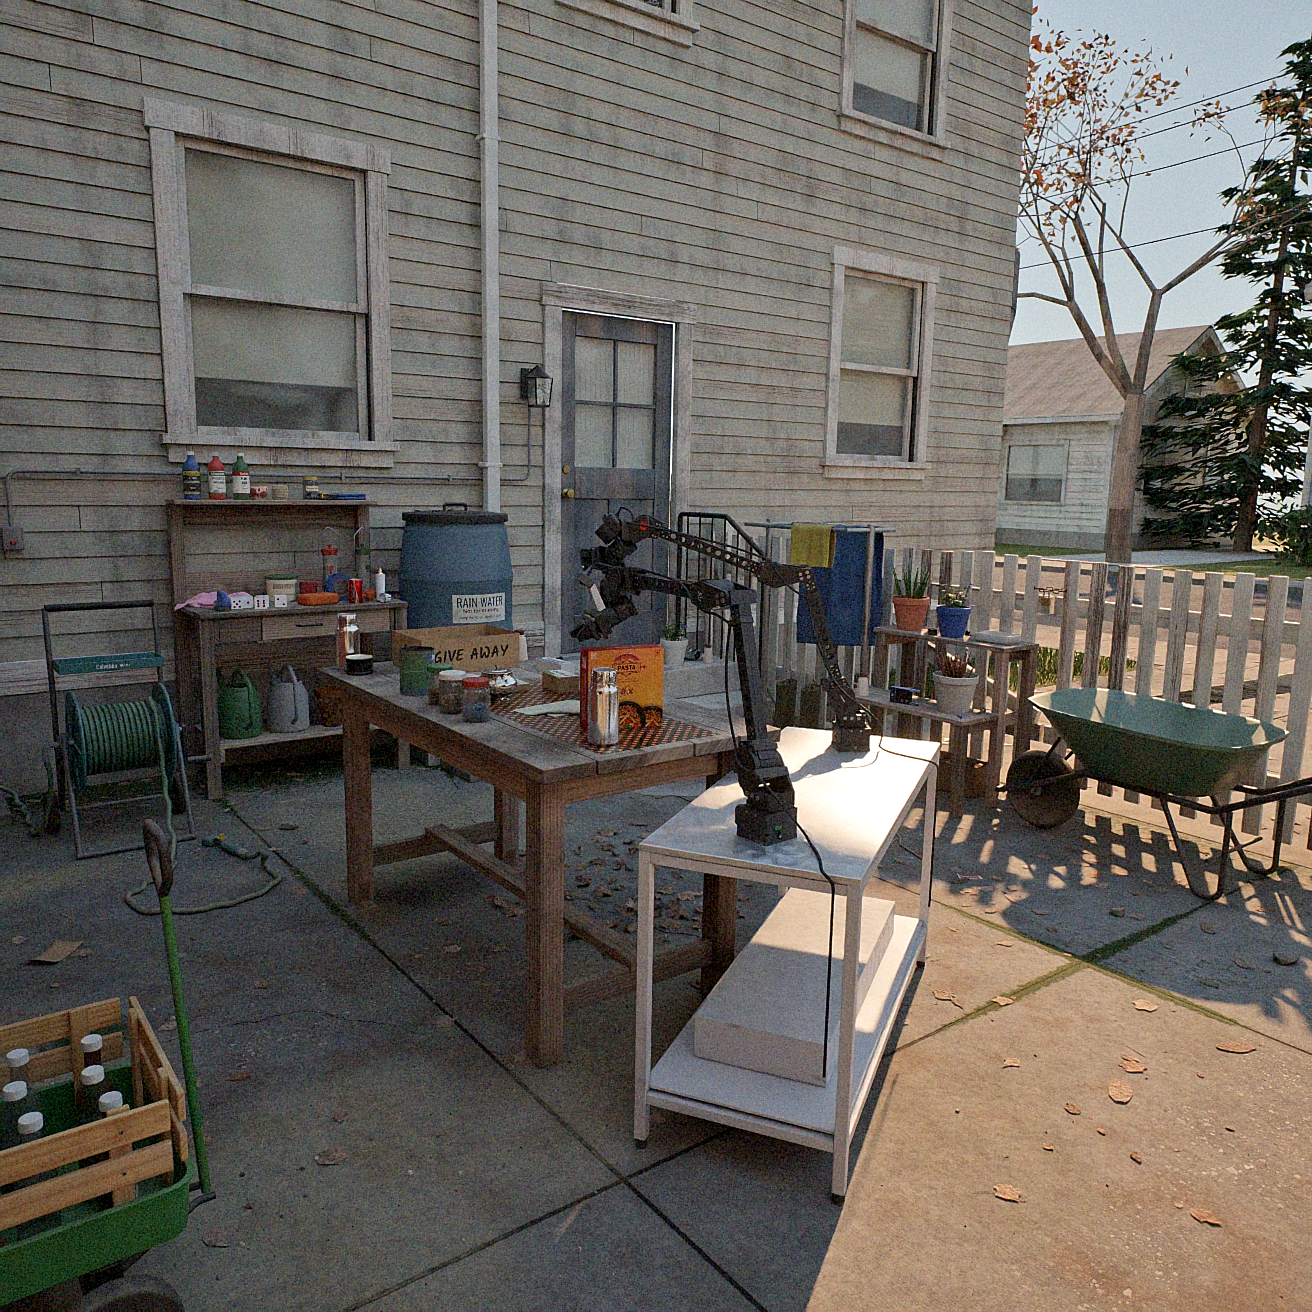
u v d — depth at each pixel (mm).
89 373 4597
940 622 4915
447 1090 2482
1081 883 3857
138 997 2893
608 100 5957
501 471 5891
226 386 5415
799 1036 2271
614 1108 2424
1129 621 4564
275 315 5154
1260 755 3812
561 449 6137
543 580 6148
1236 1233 2054
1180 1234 2048
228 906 3494
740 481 6969
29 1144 1523
